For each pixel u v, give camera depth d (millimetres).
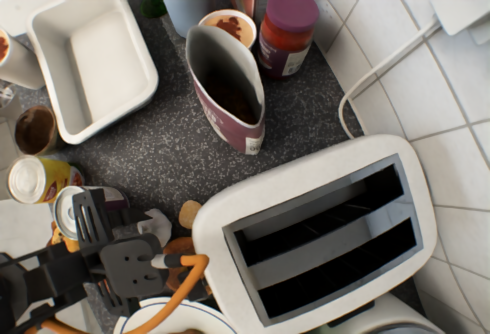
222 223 190
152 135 382
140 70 385
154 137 382
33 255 151
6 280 457
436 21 152
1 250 473
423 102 225
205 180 378
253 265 187
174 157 380
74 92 378
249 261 200
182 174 378
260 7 302
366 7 237
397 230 220
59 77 350
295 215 258
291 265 187
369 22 246
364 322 223
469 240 227
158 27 398
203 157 380
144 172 378
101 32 391
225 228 189
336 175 193
